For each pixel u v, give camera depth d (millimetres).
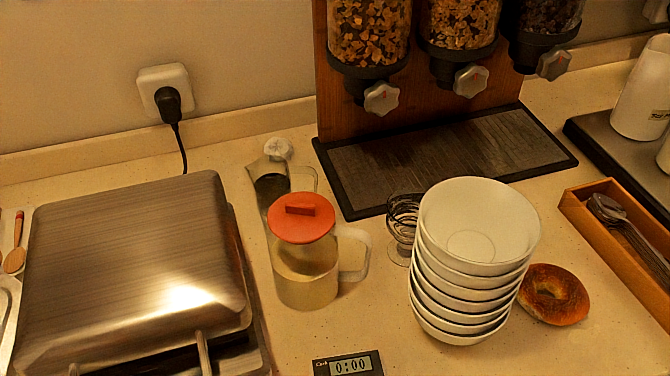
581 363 683
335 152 962
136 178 948
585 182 923
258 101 998
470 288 579
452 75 833
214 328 548
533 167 926
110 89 892
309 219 657
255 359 589
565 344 702
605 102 1091
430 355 694
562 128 1032
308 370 682
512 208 624
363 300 757
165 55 880
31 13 774
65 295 548
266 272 795
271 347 706
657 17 1108
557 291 741
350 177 914
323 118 943
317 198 687
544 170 927
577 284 735
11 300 697
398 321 731
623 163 886
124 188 662
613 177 898
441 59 822
